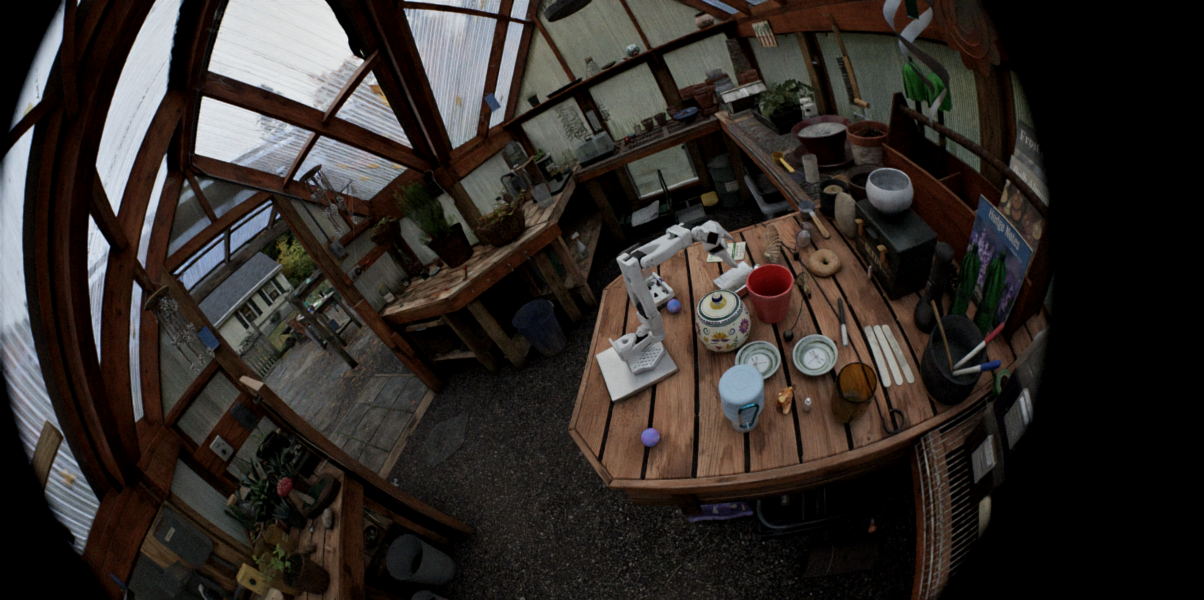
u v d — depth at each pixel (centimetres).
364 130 164.5
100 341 38.0
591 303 227.4
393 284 252.7
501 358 242.0
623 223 276.0
